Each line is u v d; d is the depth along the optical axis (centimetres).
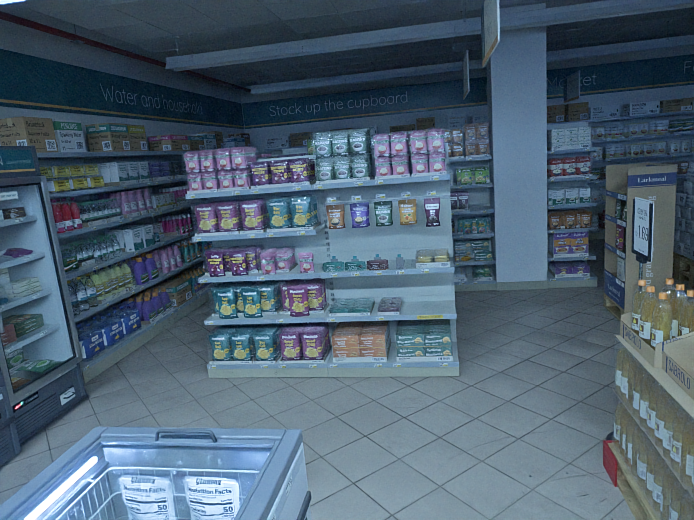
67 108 502.4
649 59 832.3
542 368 396.6
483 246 631.4
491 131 588.0
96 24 481.5
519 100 566.3
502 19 484.4
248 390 402.4
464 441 307.9
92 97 540.2
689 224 570.2
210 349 500.0
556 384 368.9
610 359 402.0
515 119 571.2
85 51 534.9
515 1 529.3
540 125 568.2
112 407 393.4
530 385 370.8
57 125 442.5
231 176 399.7
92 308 467.0
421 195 411.3
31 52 462.4
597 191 858.6
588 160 576.2
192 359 477.9
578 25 668.7
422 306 414.8
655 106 810.4
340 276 398.5
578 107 834.6
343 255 433.0
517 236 598.1
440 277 423.0
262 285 429.2
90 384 440.6
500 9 550.1
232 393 399.6
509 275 609.3
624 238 509.9
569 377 377.9
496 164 584.8
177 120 717.0
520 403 346.7
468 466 283.7
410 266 397.0
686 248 579.5
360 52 722.8
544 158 574.8
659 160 857.5
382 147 374.7
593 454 284.8
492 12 278.0
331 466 294.5
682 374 198.5
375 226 423.0
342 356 408.6
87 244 514.8
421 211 414.0
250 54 527.0
